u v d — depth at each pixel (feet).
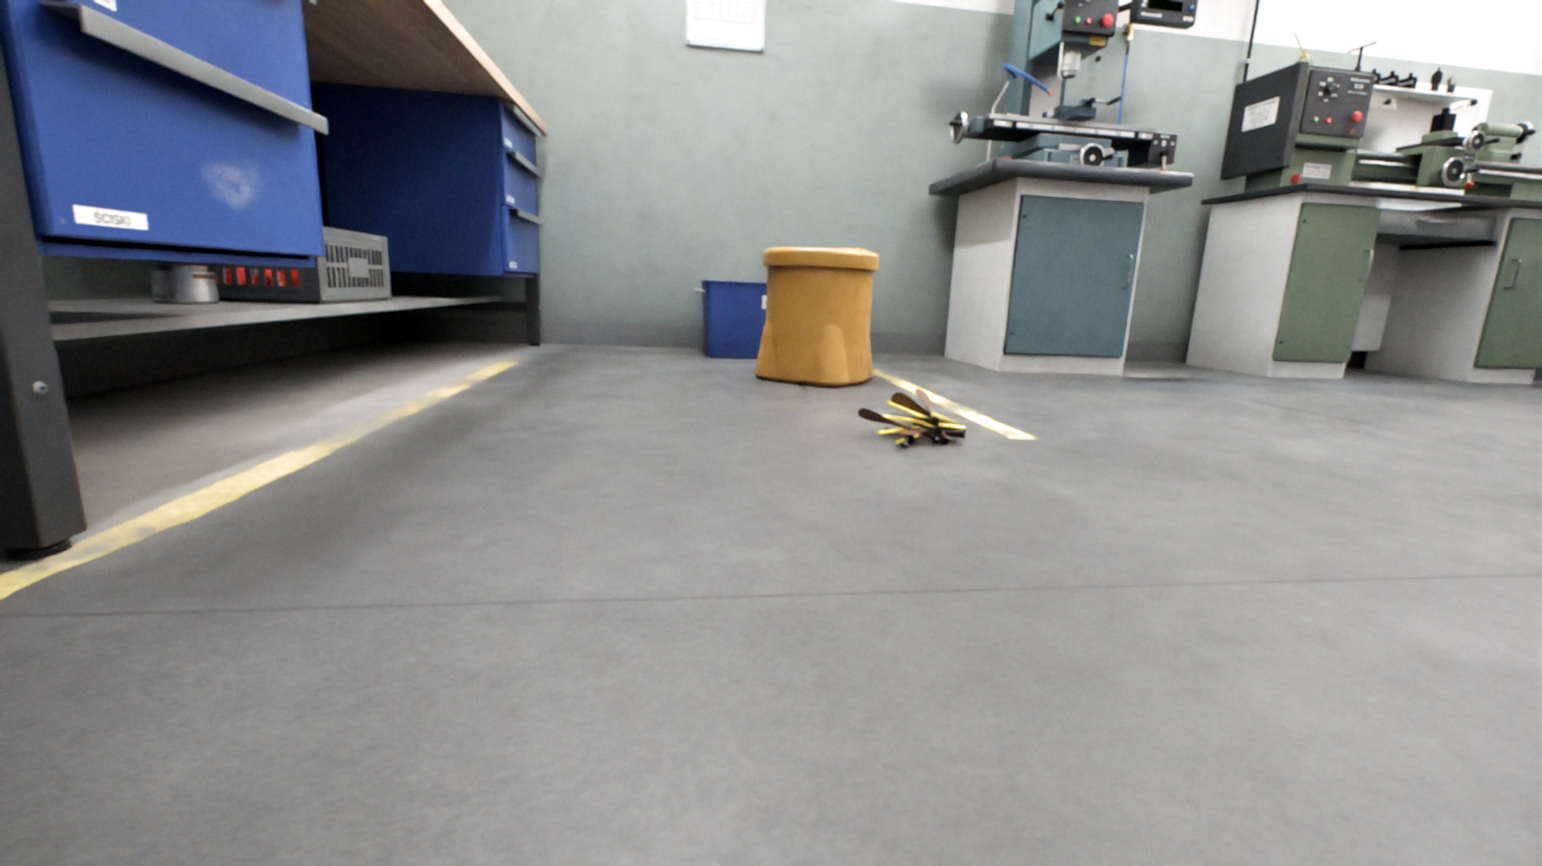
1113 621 1.973
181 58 2.408
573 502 2.815
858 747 1.378
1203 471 3.828
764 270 9.875
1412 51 10.674
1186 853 1.148
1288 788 1.315
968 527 2.724
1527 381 10.141
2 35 1.918
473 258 7.309
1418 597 2.238
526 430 4.101
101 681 1.483
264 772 1.238
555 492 2.936
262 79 3.051
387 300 6.099
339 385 5.395
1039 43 8.703
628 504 2.820
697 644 1.746
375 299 5.822
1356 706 1.600
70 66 2.096
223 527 2.381
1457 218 9.453
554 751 1.327
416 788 1.216
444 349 8.299
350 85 6.802
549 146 9.103
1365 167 9.489
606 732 1.390
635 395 5.546
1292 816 1.242
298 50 3.332
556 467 3.326
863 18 9.359
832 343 6.423
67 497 2.121
